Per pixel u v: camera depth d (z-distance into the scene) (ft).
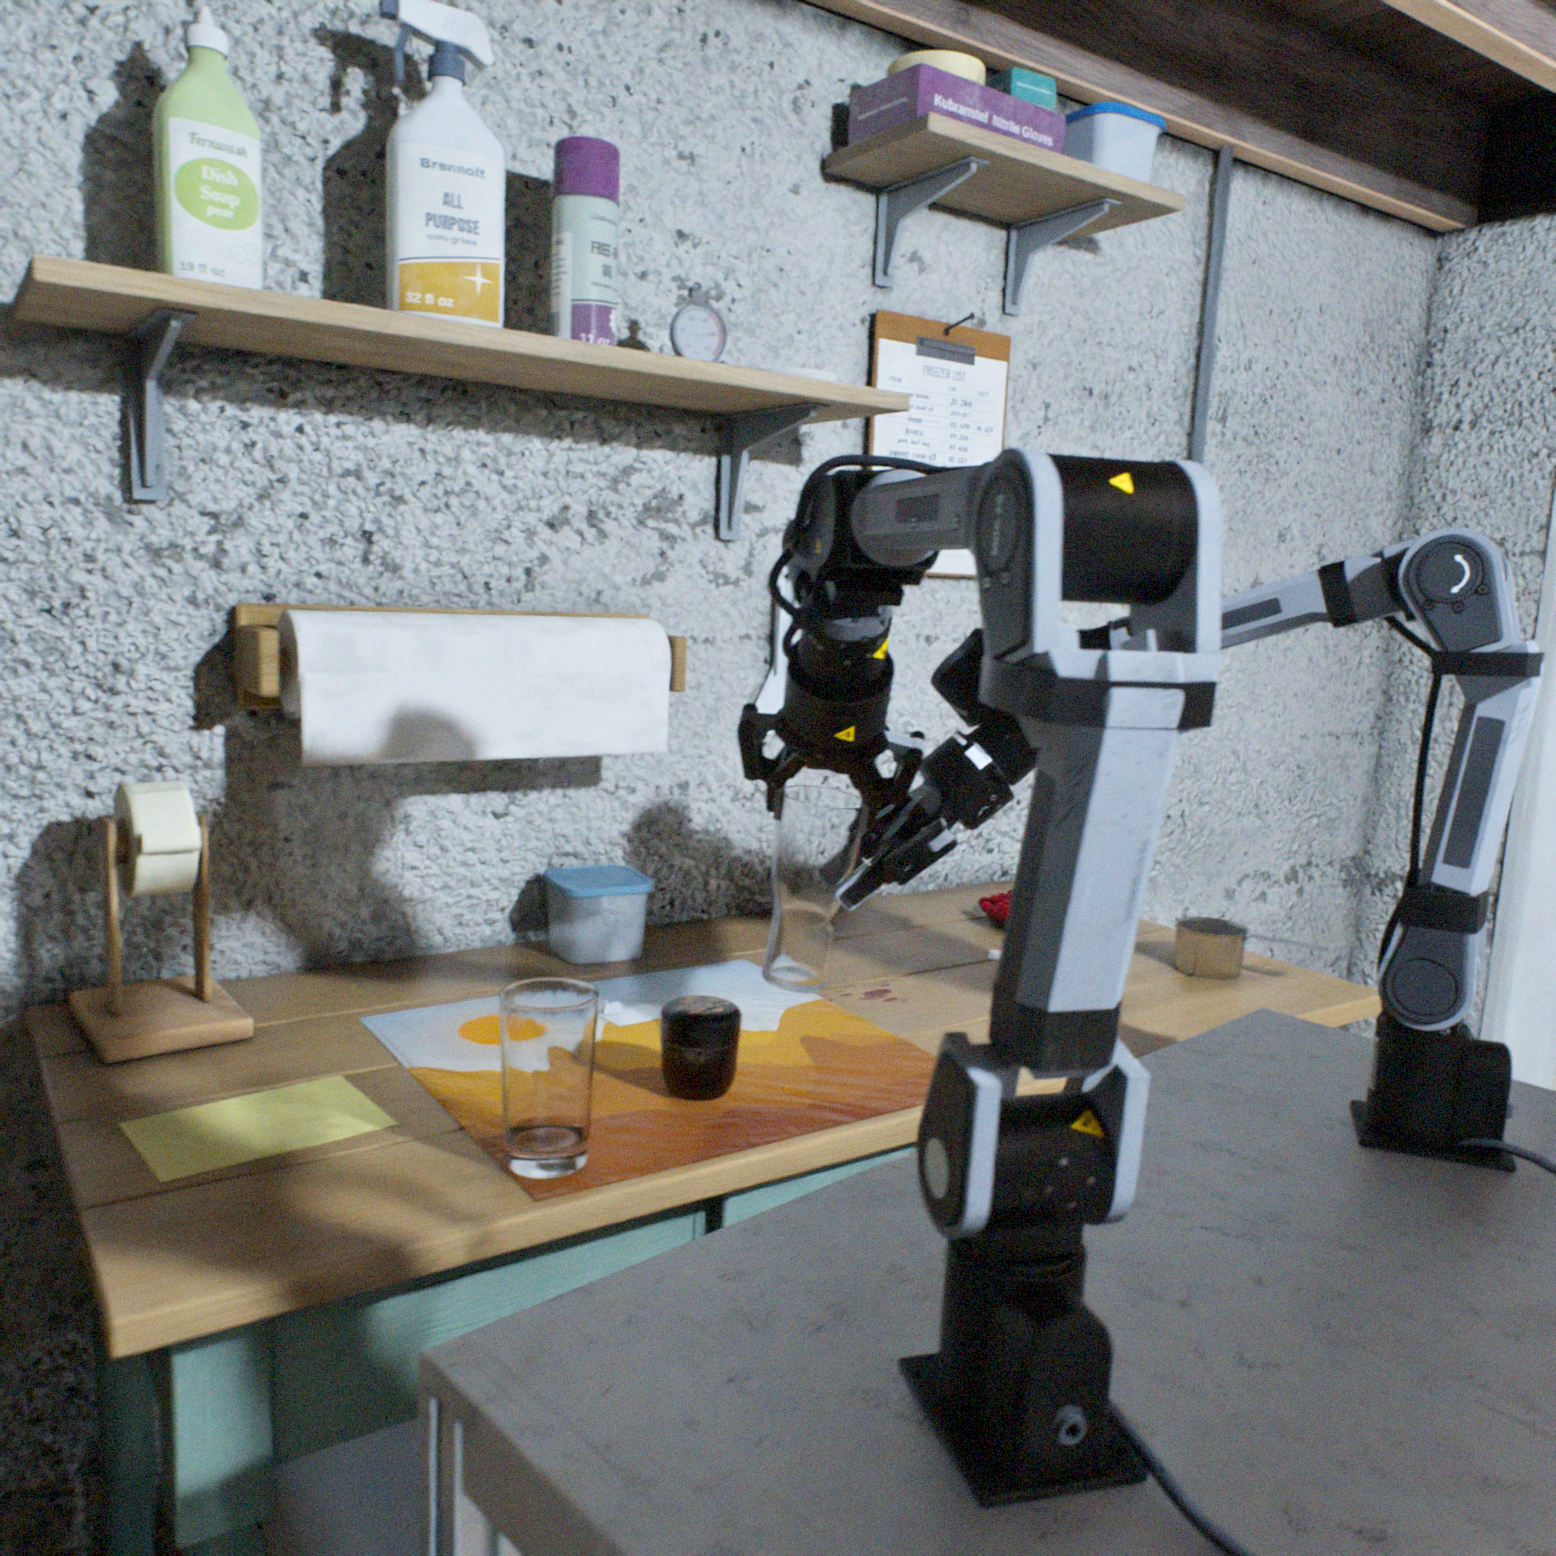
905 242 5.182
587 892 4.355
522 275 4.302
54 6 3.469
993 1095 1.755
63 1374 4.024
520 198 4.261
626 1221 2.986
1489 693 2.803
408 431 4.192
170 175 3.348
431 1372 2.005
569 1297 2.208
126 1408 3.853
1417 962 2.891
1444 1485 1.833
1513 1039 7.361
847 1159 3.177
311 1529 3.523
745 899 5.223
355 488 4.133
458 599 4.357
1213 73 5.824
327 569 4.096
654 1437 1.858
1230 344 6.389
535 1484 1.788
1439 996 2.873
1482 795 2.837
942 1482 1.792
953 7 4.958
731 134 4.666
